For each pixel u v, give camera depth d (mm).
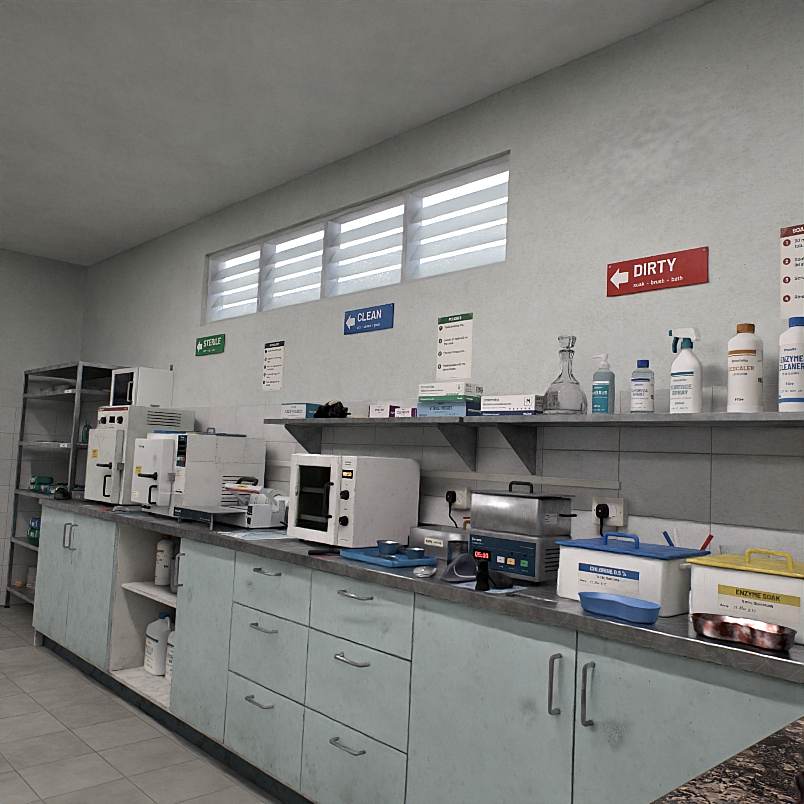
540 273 2677
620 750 1635
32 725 3236
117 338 5482
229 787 2732
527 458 2581
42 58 2810
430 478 2987
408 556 2438
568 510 2189
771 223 2095
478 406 2716
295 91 2973
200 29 2566
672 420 1988
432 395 2756
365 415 3116
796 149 2063
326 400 3547
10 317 5656
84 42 2684
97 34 2628
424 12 2408
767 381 2067
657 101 2391
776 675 1395
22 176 4072
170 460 3563
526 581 2170
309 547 2726
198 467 3524
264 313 4020
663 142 2363
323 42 2611
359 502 2683
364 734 2251
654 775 1574
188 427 4324
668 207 2331
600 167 2528
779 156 2095
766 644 1450
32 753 2945
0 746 2998
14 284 5681
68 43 2696
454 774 1976
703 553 1852
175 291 4840
